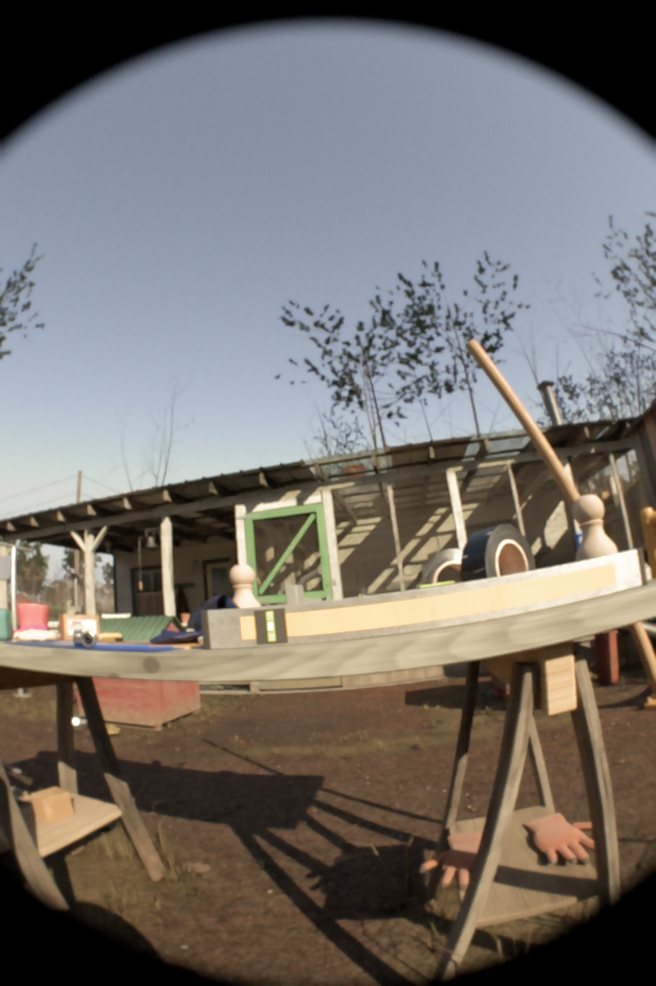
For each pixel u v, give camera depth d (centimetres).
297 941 58.7
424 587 52.5
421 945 51.6
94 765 182.4
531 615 44.8
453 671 423.2
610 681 236.1
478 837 65.5
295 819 133.2
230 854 103.8
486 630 42.5
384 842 108.4
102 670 48.9
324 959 51.5
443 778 157.3
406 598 52.2
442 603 51.5
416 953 50.5
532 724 78.1
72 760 98.5
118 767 96.2
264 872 92.9
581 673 43.2
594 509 59.8
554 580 50.1
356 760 200.3
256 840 114.9
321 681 443.5
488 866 38.6
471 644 42.4
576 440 451.1
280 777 182.5
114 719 276.9
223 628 54.1
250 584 92.2
